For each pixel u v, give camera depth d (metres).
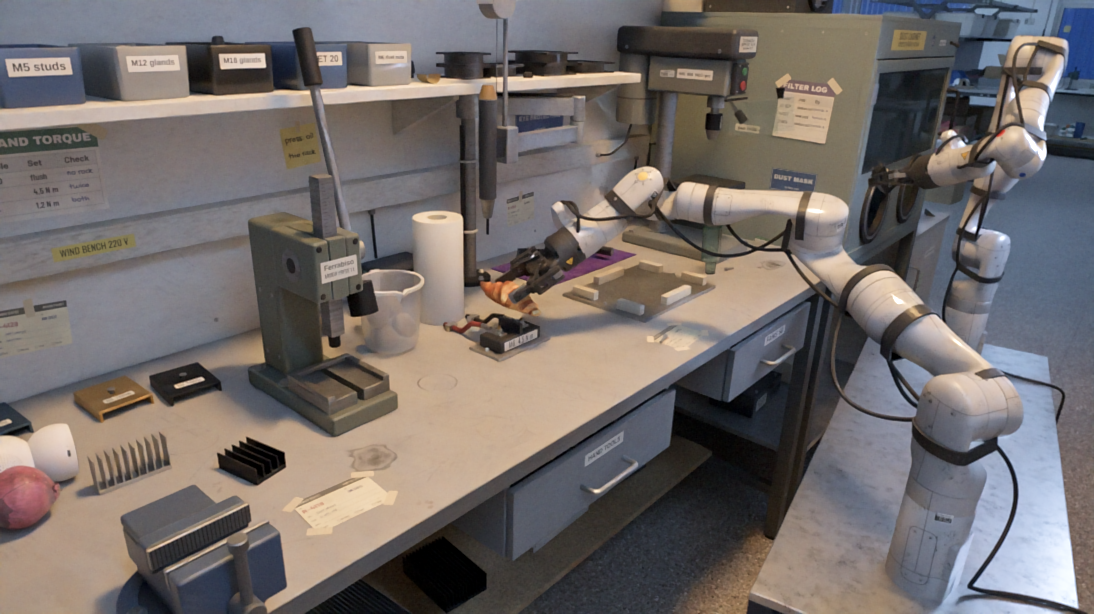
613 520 1.992
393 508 0.904
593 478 1.237
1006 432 0.930
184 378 1.177
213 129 1.252
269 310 1.138
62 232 1.087
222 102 1.025
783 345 1.768
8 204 1.052
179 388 1.143
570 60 1.818
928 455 0.966
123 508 0.889
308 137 1.392
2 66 0.851
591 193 2.129
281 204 1.342
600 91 1.804
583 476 1.209
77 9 1.053
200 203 1.269
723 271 1.816
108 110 0.918
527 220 1.942
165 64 0.988
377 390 1.111
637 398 1.218
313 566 0.804
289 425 1.082
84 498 0.905
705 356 1.379
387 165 1.551
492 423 1.102
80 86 0.919
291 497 0.920
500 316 1.371
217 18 1.207
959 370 0.997
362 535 0.855
